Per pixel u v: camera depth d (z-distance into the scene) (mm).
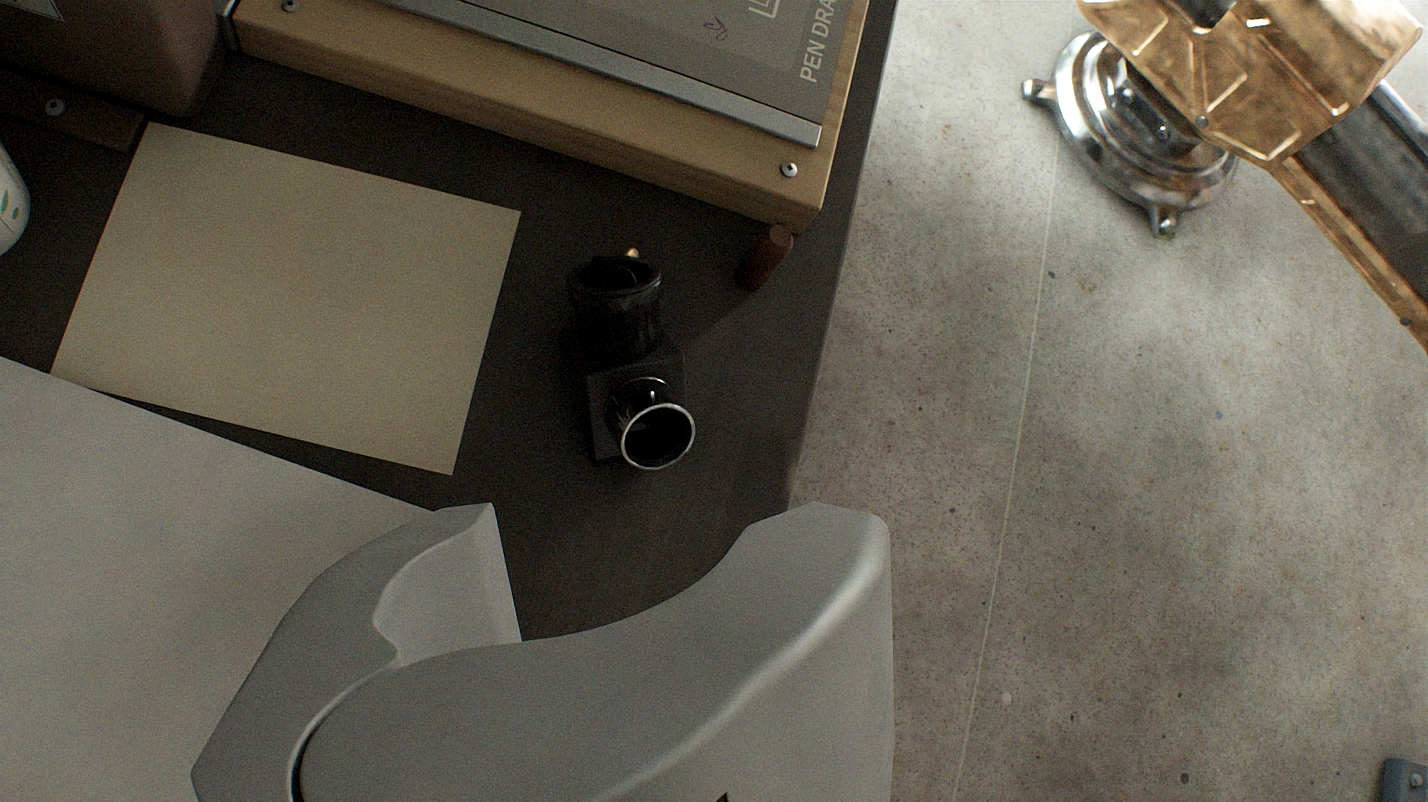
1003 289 1456
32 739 336
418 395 413
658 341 409
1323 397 1573
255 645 366
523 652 138
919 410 1371
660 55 448
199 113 420
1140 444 1451
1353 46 1164
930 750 1254
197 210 408
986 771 1265
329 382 405
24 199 382
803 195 449
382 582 163
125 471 368
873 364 1371
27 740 335
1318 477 1528
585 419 415
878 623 166
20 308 380
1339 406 1578
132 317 391
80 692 345
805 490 1301
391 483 402
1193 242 1579
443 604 183
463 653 139
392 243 426
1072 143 1531
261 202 416
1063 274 1492
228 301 403
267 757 119
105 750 342
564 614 406
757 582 153
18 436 361
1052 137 1557
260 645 366
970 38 1567
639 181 464
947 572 1321
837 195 488
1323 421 1560
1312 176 1331
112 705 347
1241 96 1326
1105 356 1474
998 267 1464
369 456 403
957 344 1412
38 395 366
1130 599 1381
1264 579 1451
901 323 1398
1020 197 1508
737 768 125
